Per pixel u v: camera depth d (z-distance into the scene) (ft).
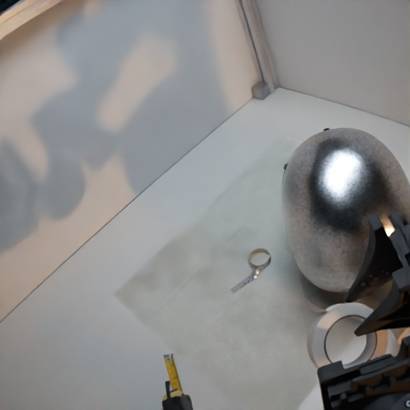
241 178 3.197
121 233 3.191
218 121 3.739
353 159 1.842
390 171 1.817
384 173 1.801
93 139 2.944
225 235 2.857
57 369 2.491
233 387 2.095
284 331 2.235
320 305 2.272
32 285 3.035
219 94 3.616
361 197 1.773
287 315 2.299
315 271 1.954
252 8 3.322
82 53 2.607
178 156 3.576
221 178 3.268
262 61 3.643
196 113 3.522
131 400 2.207
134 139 3.194
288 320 2.275
